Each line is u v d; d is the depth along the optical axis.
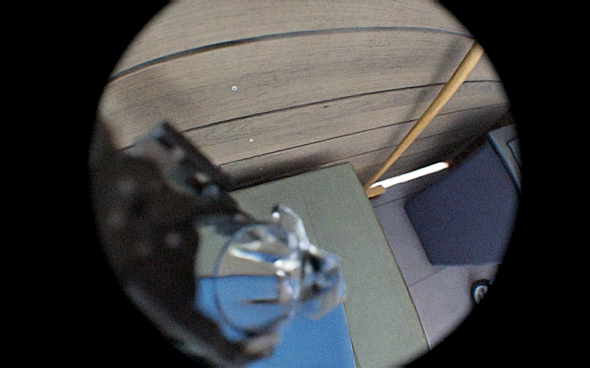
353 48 0.259
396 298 0.325
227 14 0.176
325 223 0.384
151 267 0.052
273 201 0.399
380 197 0.994
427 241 0.837
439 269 0.838
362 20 0.223
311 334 0.293
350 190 0.418
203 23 0.175
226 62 0.223
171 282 0.056
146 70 0.193
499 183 0.454
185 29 0.174
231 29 0.191
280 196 0.405
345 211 0.397
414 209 0.883
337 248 0.363
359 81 0.320
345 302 0.321
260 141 0.384
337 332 0.289
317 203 0.402
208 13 0.169
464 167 0.565
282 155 0.456
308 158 0.510
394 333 0.298
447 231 0.701
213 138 0.334
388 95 0.376
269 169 0.498
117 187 0.058
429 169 1.087
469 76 0.389
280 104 0.314
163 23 0.158
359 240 0.371
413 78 0.350
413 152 0.732
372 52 0.273
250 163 0.444
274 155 0.446
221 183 0.122
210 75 0.231
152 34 0.162
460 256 0.653
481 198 0.525
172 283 0.056
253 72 0.248
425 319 0.737
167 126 0.093
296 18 0.202
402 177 1.053
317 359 0.274
